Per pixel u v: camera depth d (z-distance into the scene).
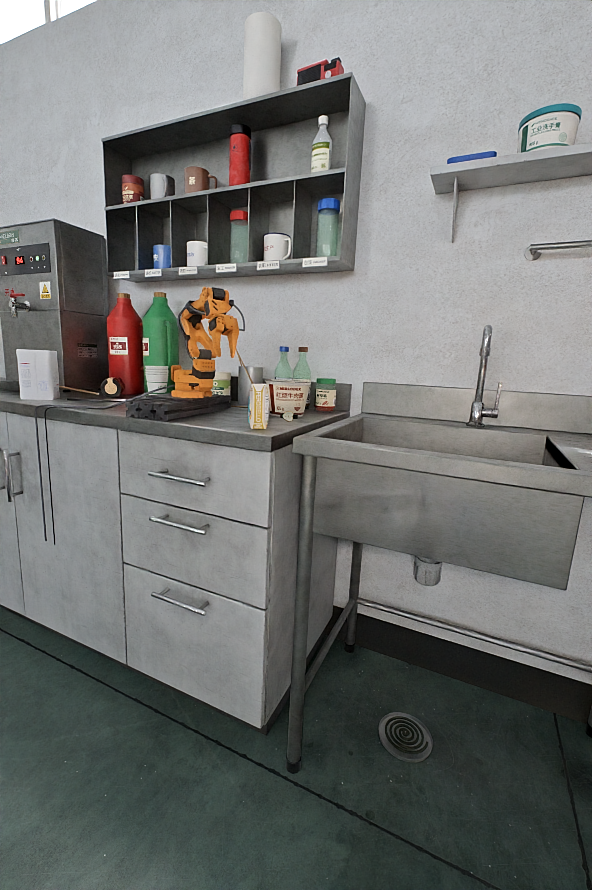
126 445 1.059
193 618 1.053
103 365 1.661
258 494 0.904
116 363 1.529
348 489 0.836
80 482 1.162
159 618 1.109
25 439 1.242
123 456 1.070
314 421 1.076
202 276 1.455
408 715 1.174
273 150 1.308
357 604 1.403
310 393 1.372
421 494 0.773
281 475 0.935
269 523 0.912
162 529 1.051
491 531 0.730
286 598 1.056
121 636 1.193
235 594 0.979
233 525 0.949
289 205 1.314
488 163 0.962
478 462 0.696
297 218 1.200
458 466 0.710
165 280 1.565
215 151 1.396
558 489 0.650
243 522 0.943
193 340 1.071
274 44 1.169
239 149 1.252
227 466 0.929
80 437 1.131
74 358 1.540
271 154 1.313
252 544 0.934
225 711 1.057
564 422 1.073
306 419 1.107
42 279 1.475
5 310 1.594
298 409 1.134
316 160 1.165
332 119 1.215
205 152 1.413
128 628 1.173
